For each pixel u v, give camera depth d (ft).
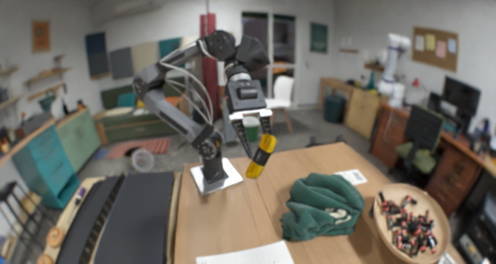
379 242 0.955
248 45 1.119
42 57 3.349
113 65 8.326
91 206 1.300
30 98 3.022
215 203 1.530
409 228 0.854
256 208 1.471
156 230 1.205
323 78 10.830
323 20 9.751
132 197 1.520
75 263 0.682
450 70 3.069
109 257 0.868
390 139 5.285
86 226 1.062
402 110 4.658
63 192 3.829
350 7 7.857
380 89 5.163
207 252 1.072
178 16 8.173
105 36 7.385
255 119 7.834
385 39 6.269
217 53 1.184
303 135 8.270
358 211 1.060
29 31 2.030
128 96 8.882
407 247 0.677
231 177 1.816
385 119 5.460
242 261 1.004
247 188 1.712
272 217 1.370
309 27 9.893
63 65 4.957
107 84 8.880
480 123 1.928
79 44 5.918
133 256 0.941
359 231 1.108
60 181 3.411
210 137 1.606
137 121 7.784
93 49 7.037
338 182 1.210
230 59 1.214
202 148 1.561
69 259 0.683
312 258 0.982
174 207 1.611
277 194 1.619
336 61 10.901
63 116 5.101
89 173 5.390
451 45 2.604
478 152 1.495
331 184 1.236
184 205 1.493
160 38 8.551
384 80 4.913
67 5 3.824
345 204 1.109
